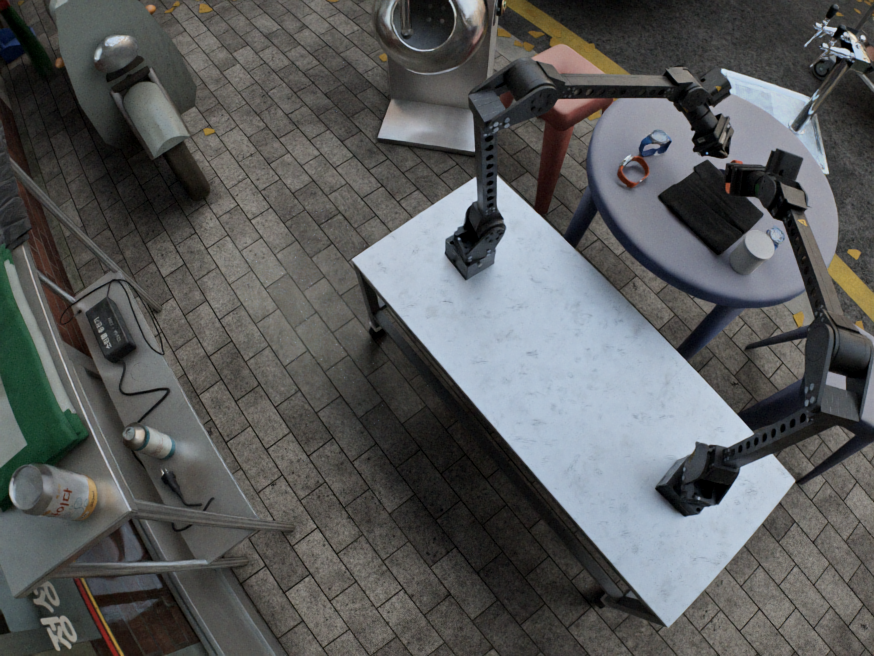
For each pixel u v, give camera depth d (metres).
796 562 1.460
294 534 1.529
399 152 2.102
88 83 1.508
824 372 0.637
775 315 1.808
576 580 1.471
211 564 1.230
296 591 1.462
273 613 1.434
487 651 1.394
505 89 0.874
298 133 2.153
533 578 1.476
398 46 1.637
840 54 1.403
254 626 1.349
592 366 1.213
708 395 1.181
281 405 1.690
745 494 1.087
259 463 1.614
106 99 1.623
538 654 1.388
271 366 1.743
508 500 1.569
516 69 0.820
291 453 1.628
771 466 1.109
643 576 1.025
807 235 0.822
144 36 1.515
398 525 1.542
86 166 2.122
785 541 1.489
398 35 1.611
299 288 1.859
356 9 2.504
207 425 1.662
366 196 2.015
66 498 0.564
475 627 1.422
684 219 1.149
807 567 1.451
